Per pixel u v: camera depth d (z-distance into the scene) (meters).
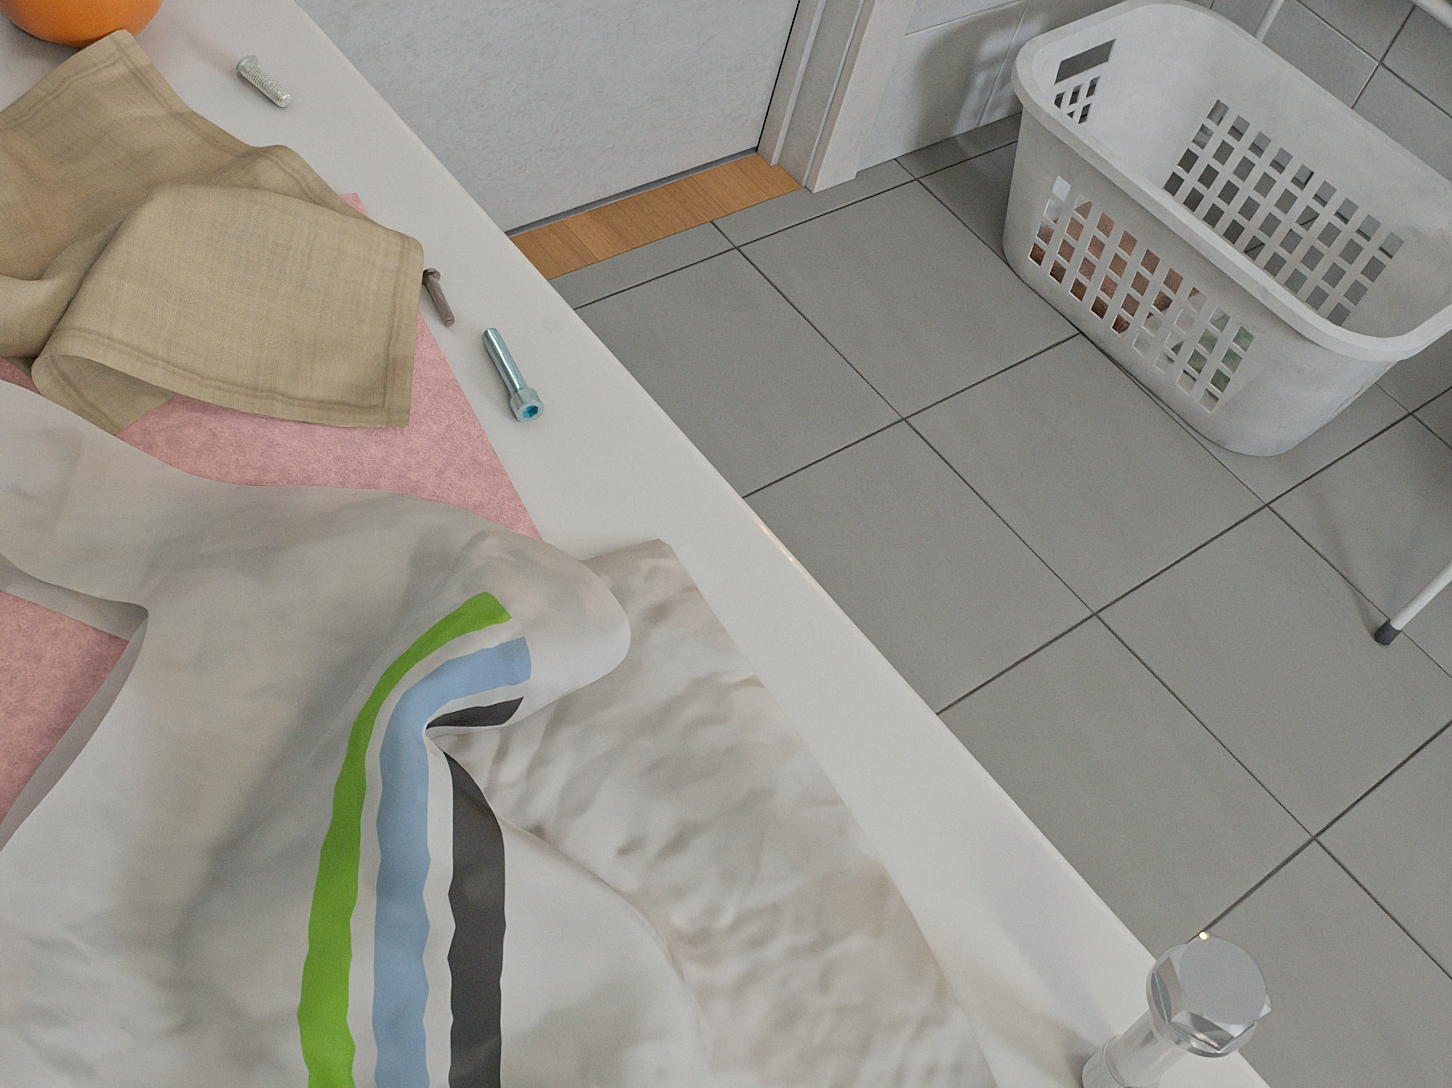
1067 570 1.704
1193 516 1.796
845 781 0.462
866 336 1.860
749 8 1.814
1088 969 0.442
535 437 0.516
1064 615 1.663
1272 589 1.753
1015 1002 0.431
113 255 0.476
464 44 1.573
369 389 0.508
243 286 0.503
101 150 0.547
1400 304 1.931
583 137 1.790
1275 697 1.658
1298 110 1.949
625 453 0.521
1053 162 1.833
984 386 1.852
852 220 1.985
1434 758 1.655
